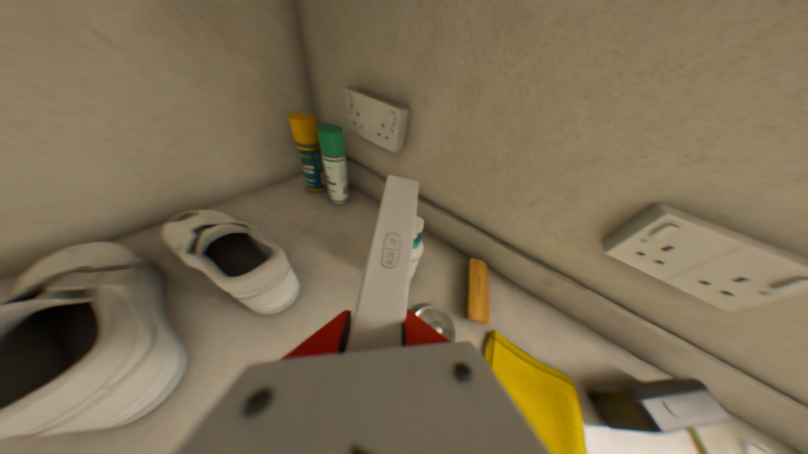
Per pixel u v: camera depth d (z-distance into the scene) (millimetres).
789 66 157
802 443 278
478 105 294
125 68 259
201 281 299
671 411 228
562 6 203
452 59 281
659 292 294
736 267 212
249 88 375
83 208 285
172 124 316
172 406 205
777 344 251
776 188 191
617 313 327
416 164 418
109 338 163
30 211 252
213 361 236
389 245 144
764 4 150
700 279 234
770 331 248
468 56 269
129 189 312
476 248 425
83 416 152
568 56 219
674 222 220
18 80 211
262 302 251
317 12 358
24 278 216
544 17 214
